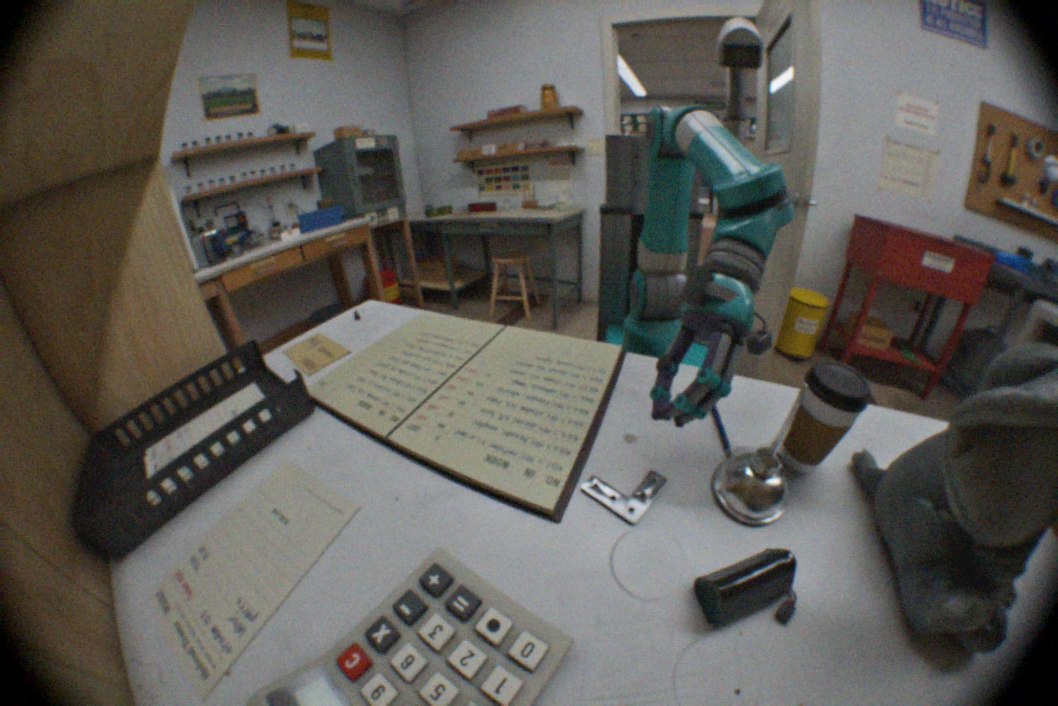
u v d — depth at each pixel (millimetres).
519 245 2685
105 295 254
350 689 115
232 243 1461
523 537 234
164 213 314
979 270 675
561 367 427
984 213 730
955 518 83
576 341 485
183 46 875
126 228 266
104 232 236
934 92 678
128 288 286
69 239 190
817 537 181
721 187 257
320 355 521
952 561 80
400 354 487
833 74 1011
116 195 239
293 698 96
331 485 281
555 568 209
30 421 117
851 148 1149
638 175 644
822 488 219
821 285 1593
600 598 184
